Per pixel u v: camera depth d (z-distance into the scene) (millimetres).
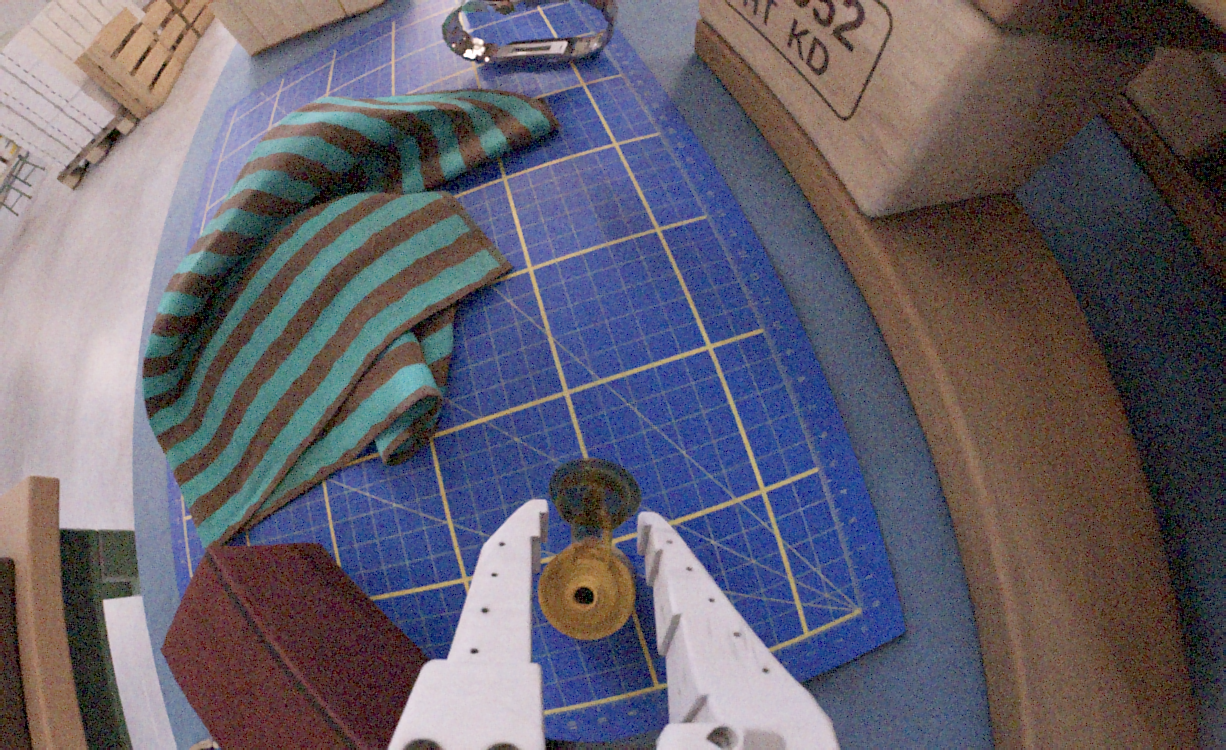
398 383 127
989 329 106
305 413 139
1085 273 125
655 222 150
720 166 157
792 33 105
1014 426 98
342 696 79
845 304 137
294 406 139
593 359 139
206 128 235
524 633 70
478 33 200
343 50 221
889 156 95
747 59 139
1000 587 89
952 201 115
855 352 132
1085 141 143
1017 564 88
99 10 1075
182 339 134
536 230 155
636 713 110
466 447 137
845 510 118
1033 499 91
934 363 108
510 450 135
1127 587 75
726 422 129
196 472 137
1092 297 122
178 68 1505
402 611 125
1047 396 98
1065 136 79
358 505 136
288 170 133
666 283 143
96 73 1069
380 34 219
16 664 100
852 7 77
